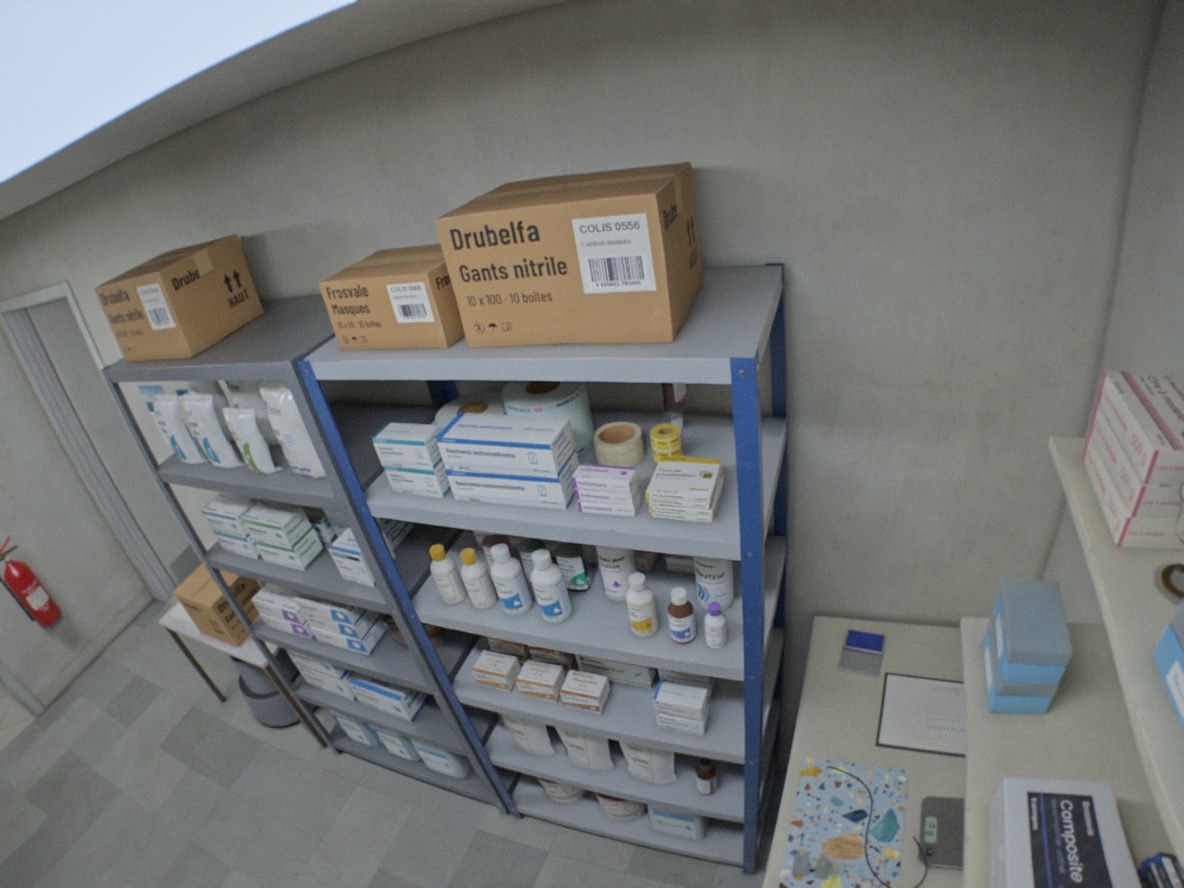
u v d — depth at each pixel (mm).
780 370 1411
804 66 1060
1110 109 887
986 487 1381
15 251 2295
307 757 2604
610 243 973
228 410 1615
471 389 1764
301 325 1517
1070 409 1206
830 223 1206
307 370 1285
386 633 2090
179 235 1847
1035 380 1208
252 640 2450
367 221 1578
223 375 1408
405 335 1202
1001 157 1012
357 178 1516
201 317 1509
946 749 1309
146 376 1546
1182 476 541
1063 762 753
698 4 1059
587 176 1150
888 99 1038
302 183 1579
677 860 2022
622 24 1125
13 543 2839
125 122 990
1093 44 846
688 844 1979
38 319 2792
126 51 212
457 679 1880
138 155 1723
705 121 1182
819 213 1203
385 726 2191
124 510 3419
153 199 1803
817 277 1276
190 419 1665
